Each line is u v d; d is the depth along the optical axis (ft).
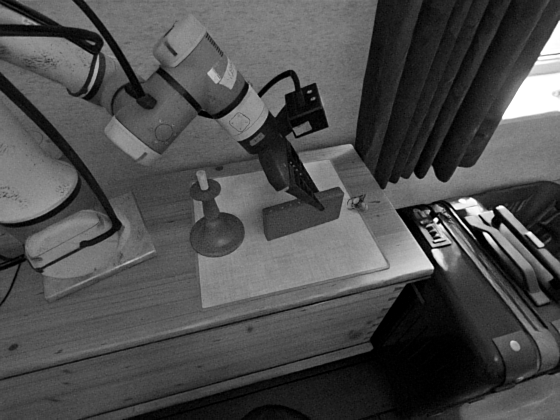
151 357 1.812
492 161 3.371
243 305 1.560
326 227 1.876
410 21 1.538
